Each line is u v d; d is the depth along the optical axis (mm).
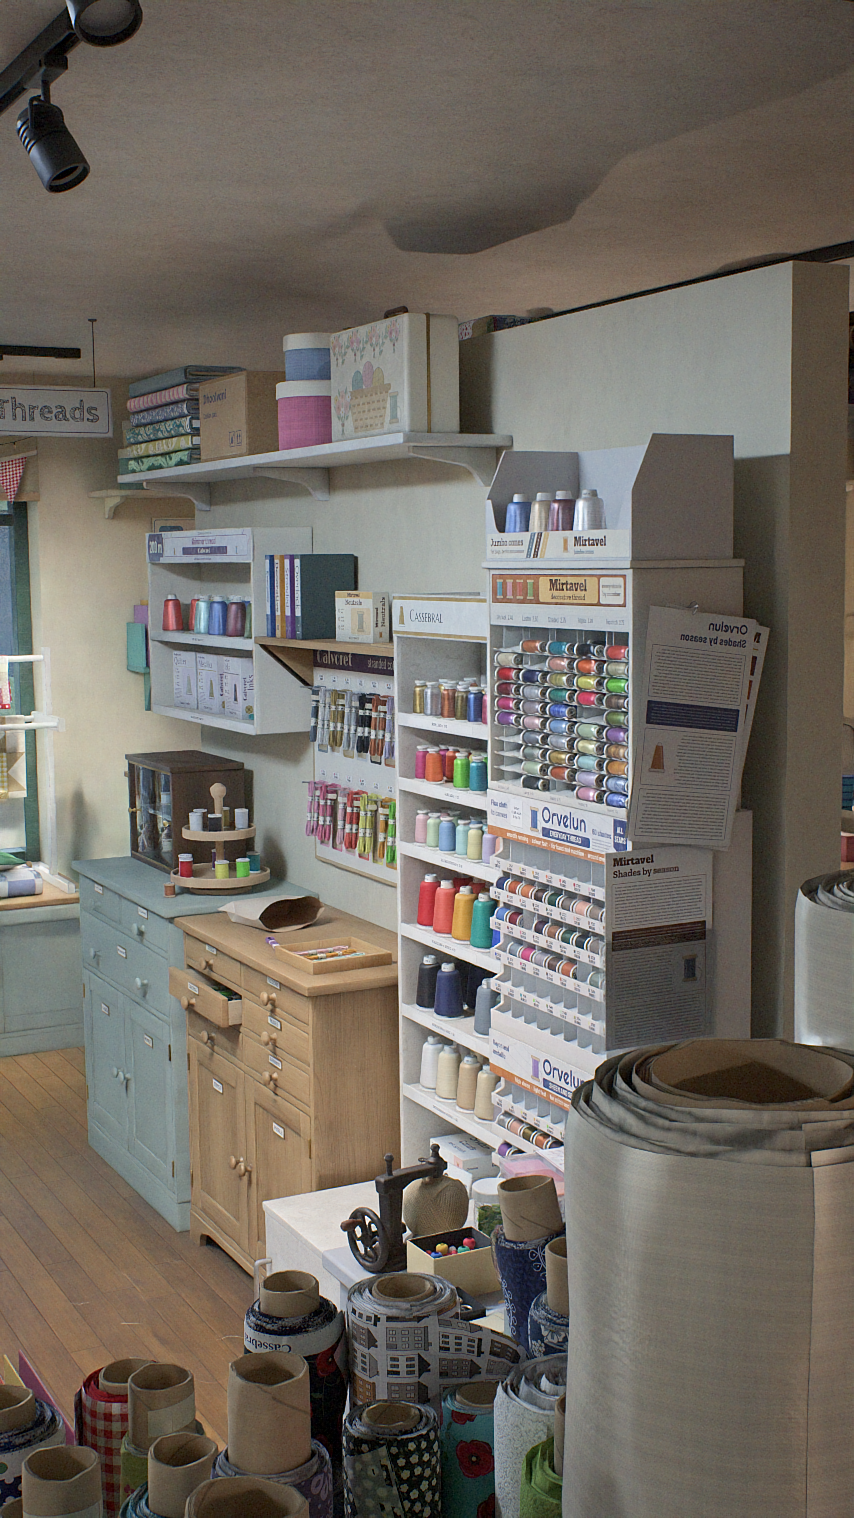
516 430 3701
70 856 7130
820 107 2896
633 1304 283
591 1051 3054
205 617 5029
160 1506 1015
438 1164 2592
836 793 3038
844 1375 276
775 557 2973
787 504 2937
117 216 3739
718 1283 275
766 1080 317
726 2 2339
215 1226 4494
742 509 3044
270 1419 869
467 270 4500
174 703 5374
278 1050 4034
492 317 4166
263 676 4640
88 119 2916
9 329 5530
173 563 5377
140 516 7124
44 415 5282
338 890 4667
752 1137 275
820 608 2983
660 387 3235
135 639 7039
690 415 3159
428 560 4092
